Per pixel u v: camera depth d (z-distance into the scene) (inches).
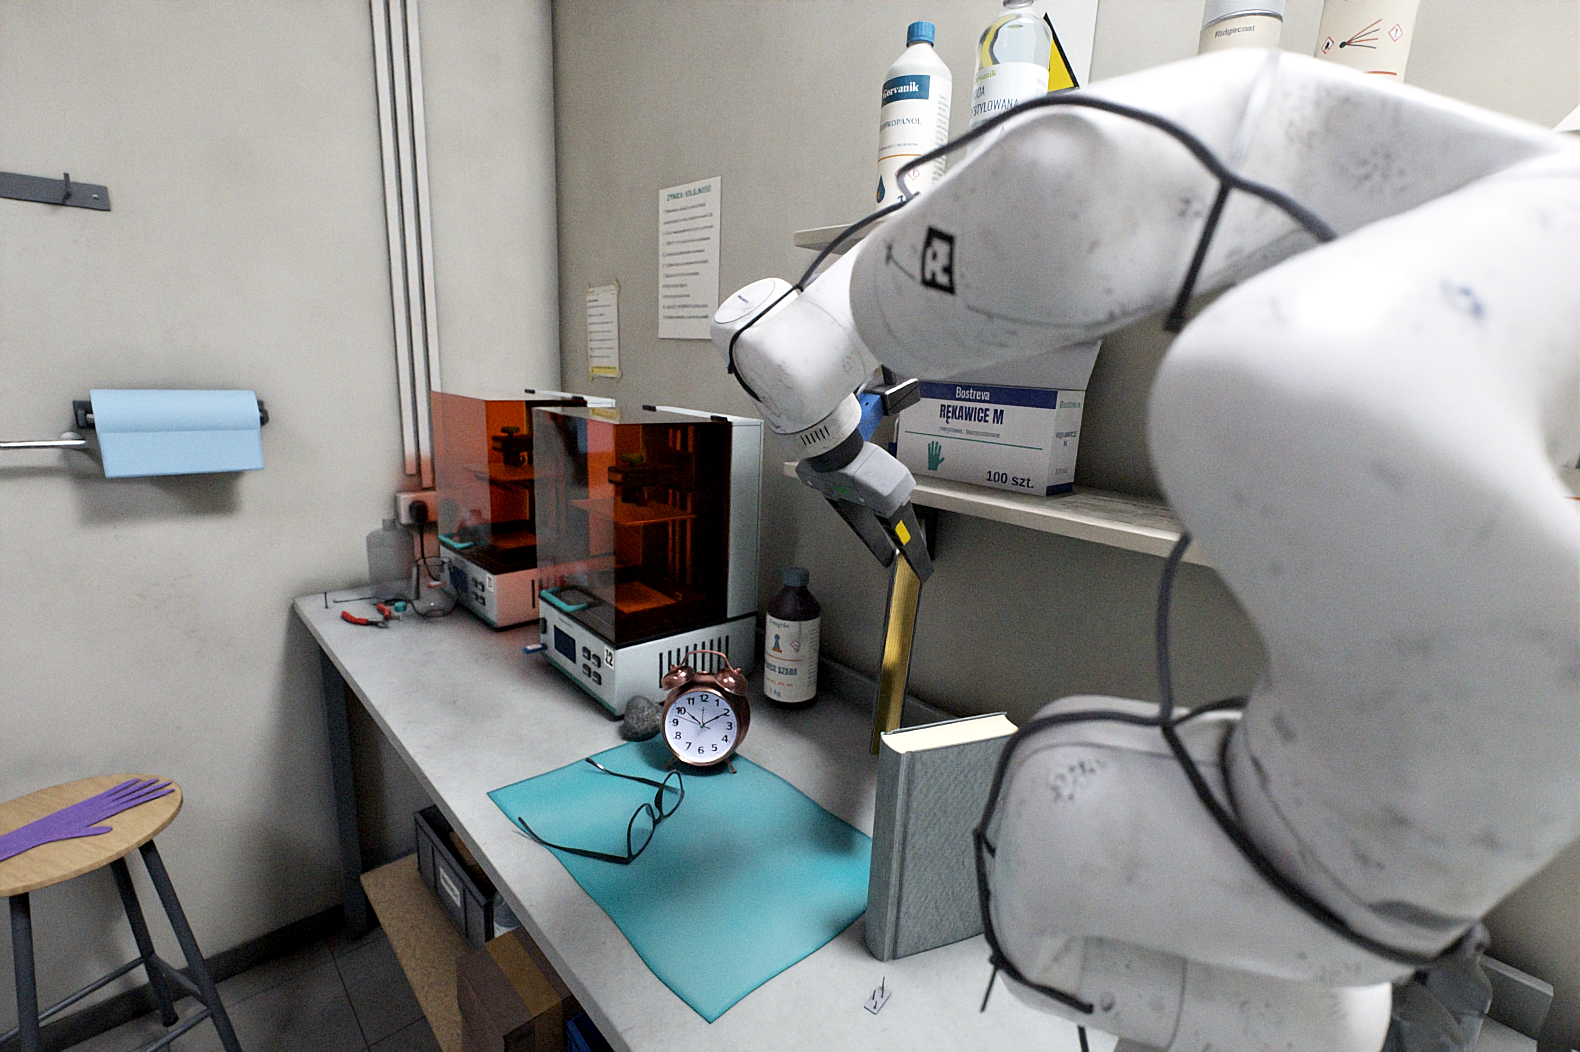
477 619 59.37
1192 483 7.26
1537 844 7.47
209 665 59.85
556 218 72.33
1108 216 8.98
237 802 63.10
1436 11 25.07
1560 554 5.52
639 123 60.11
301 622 63.81
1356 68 22.67
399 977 66.03
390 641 54.21
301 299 59.37
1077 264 9.28
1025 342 11.23
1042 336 10.80
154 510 55.60
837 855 33.00
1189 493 7.39
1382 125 9.41
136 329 52.98
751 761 40.34
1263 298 6.87
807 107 46.51
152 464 51.48
